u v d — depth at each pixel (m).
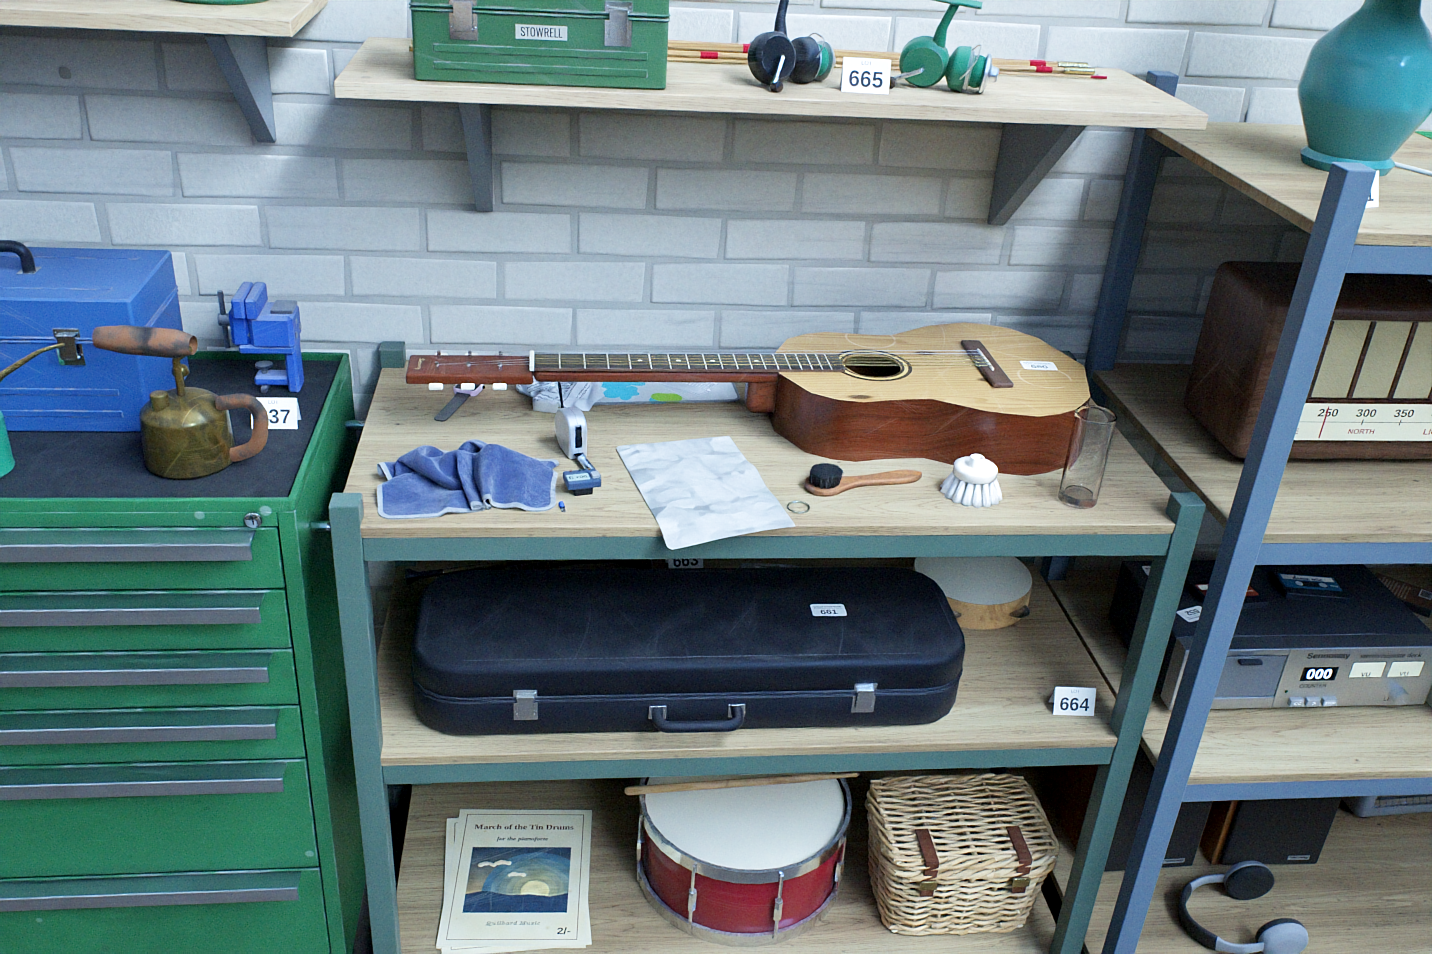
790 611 1.841
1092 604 2.197
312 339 1.944
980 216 1.965
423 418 1.787
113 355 1.642
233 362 1.914
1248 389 1.727
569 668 1.699
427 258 1.905
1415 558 1.668
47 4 1.473
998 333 1.958
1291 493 1.722
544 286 1.945
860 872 2.205
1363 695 1.956
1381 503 1.712
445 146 1.827
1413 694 1.967
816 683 1.753
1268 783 1.840
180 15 1.465
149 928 1.859
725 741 1.762
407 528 1.529
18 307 1.599
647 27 1.504
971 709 1.857
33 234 1.824
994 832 2.051
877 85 1.601
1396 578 2.335
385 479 1.627
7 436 1.579
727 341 2.019
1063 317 2.064
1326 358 1.698
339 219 1.860
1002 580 2.084
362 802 1.723
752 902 2.010
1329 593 2.019
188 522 1.547
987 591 2.052
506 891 2.112
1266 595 2.023
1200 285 2.065
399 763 1.700
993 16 1.823
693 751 1.745
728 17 1.784
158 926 1.859
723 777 2.169
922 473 1.730
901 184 1.928
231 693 1.675
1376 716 1.966
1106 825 1.898
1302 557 1.647
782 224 1.936
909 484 1.700
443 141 1.823
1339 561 1.657
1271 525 1.639
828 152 1.891
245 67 1.615
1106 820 1.893
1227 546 1.643
